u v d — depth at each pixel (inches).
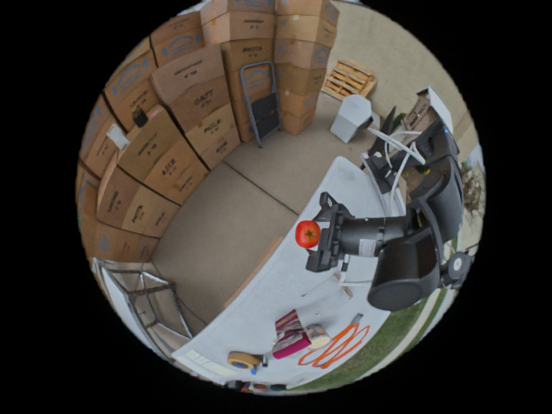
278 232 42.62
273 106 46.16
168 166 28.38
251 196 47.11
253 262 37.83
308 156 56.42
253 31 13.13
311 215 16.15
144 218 24.88
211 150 42.81
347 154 59.56
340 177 18.82
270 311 10.71
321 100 83.31
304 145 59.05
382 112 84.62
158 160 23.77
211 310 27.30
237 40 14.17
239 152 54.95
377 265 3.05
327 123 69.04
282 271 13.15
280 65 30.68
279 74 34.74
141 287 20.01
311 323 9.87
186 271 32.69
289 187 49.58
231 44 14.47
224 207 44.62
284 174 51.72
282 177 51.11
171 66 9.14
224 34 10.43
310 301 11.50
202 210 43.31
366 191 18.22
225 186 47.95
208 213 43.12
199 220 41.65
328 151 58.89
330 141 62.13
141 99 12.27
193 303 26.96
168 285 23.36
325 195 6.54
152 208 27.74
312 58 23.65
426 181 2.73
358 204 17.19
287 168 52.97
